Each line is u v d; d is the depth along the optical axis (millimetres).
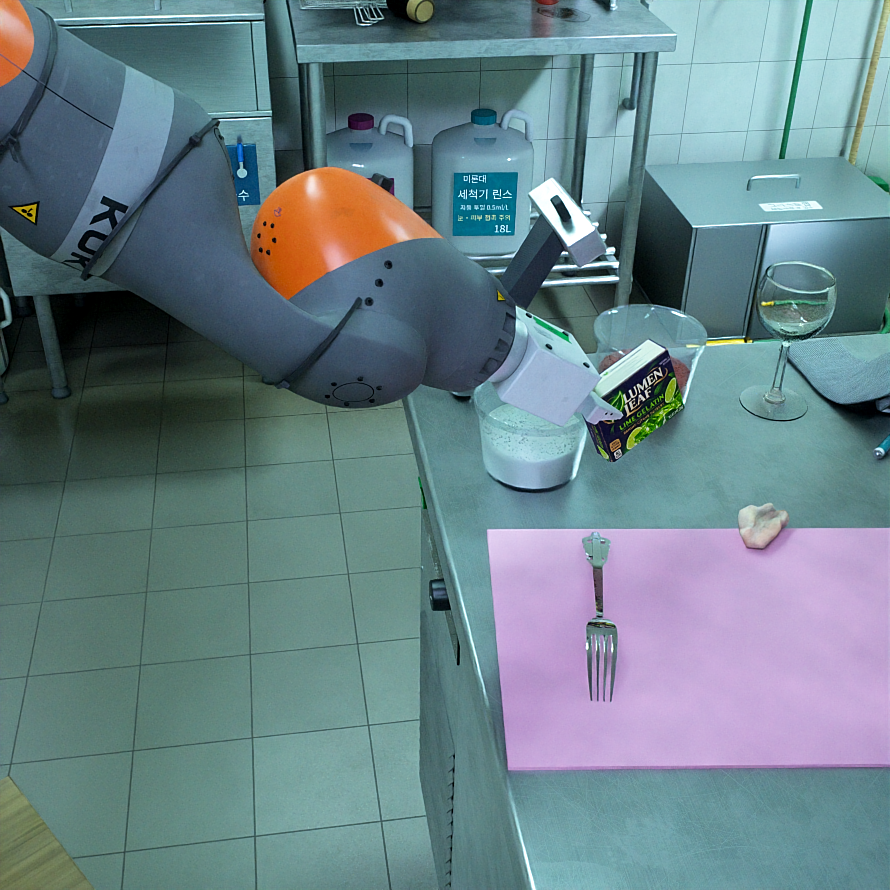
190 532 2399
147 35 2339
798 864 768
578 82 3153
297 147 3137
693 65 3176
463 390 890
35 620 2176
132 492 2510
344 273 776
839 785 823
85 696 2020
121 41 2337
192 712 1992
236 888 1710
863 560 1023
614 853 774
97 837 1780
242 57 2392
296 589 2258
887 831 791
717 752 841
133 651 2112
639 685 895
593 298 3298
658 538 1045
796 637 941
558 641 934
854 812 803
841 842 783
